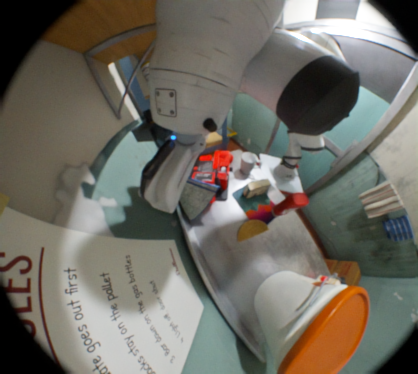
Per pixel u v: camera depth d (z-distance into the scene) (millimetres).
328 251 665
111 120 84
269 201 385
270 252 276
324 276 153
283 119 71
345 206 451
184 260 201
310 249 251
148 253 105
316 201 811
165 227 205
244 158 457
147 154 246
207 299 156
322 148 265
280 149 1047
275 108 68
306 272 203
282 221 335
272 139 1076
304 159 780
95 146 56
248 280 229
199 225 346
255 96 74
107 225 60
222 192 402
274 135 1009
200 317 87
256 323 123
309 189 844
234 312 156
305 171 828
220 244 307
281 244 286
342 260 426
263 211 363
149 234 135
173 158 81
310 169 754
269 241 299
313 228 924
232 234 325
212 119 62
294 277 158
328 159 515
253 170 488
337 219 553
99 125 57
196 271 219
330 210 636
